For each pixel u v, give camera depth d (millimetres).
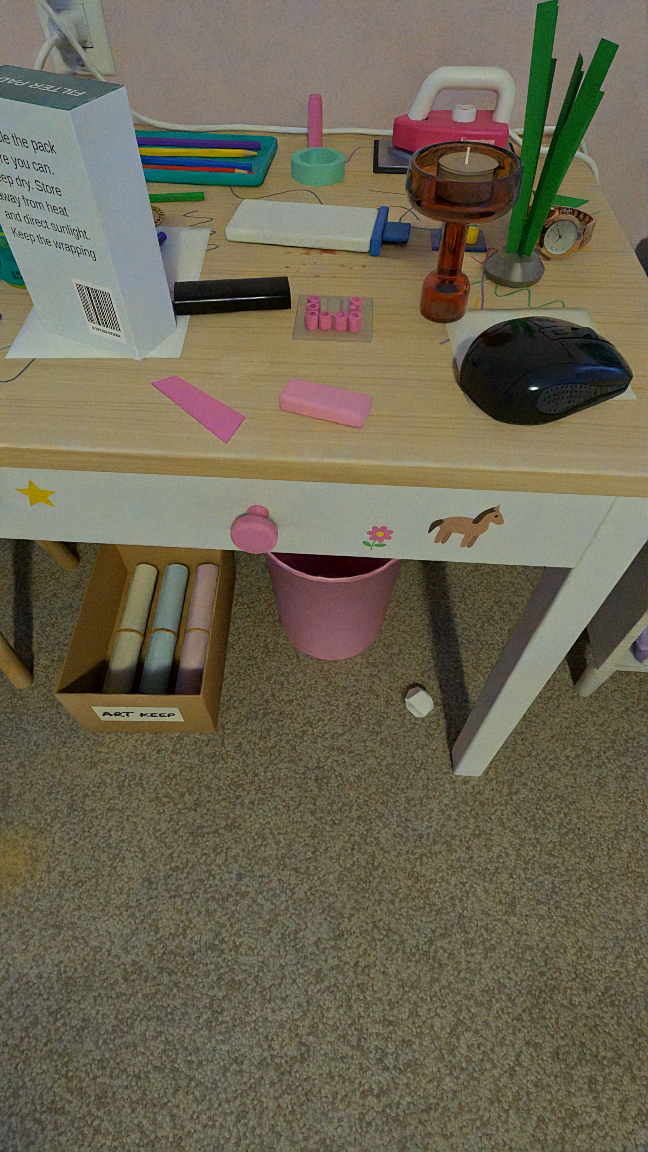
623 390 372
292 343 411
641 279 466
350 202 551
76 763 852
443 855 780
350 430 356
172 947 718
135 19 612
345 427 358
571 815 810
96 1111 629
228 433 352
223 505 404
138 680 927
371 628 902
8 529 442
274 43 620
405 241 488
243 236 493
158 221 519
